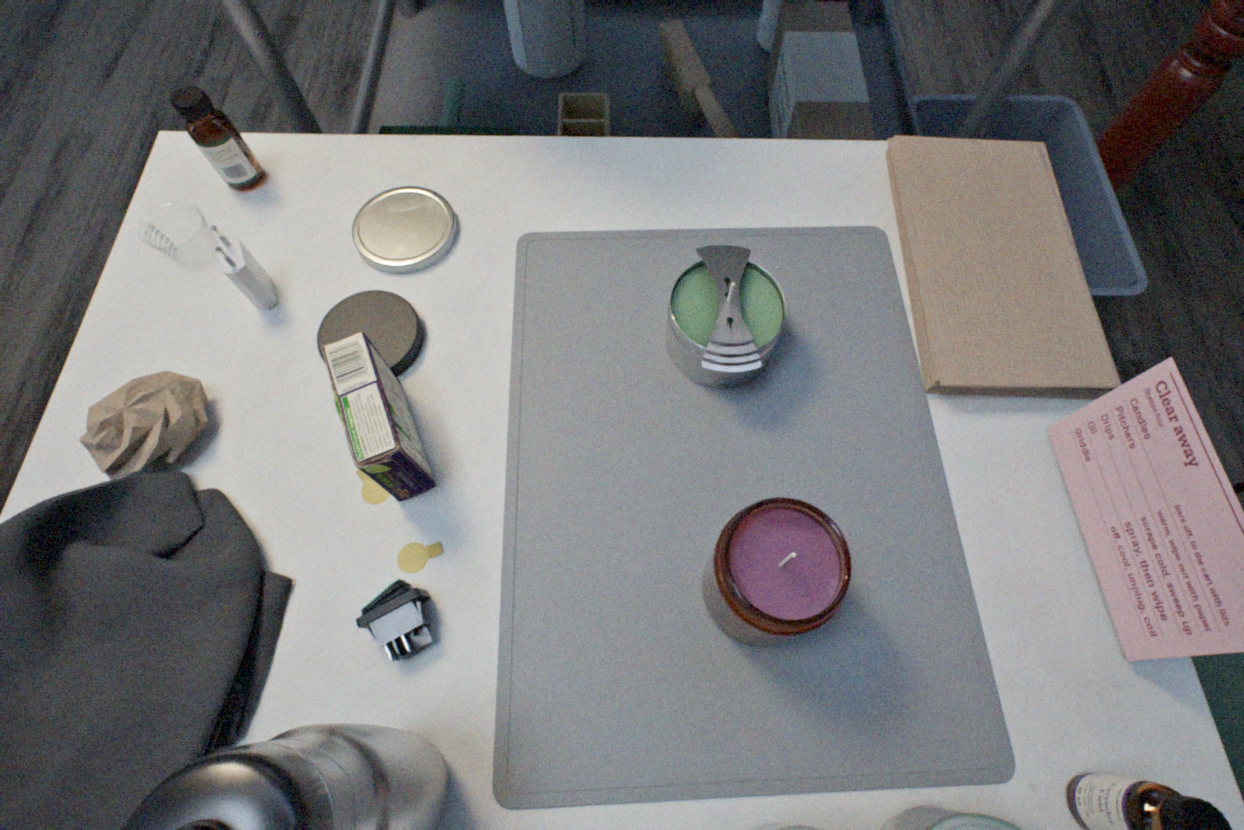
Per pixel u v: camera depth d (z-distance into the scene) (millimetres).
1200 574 358
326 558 424
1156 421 382
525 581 421
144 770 352
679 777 377
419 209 532
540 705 391
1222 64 944
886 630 414
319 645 403
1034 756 388
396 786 277
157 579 387
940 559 433
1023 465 464
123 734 359
